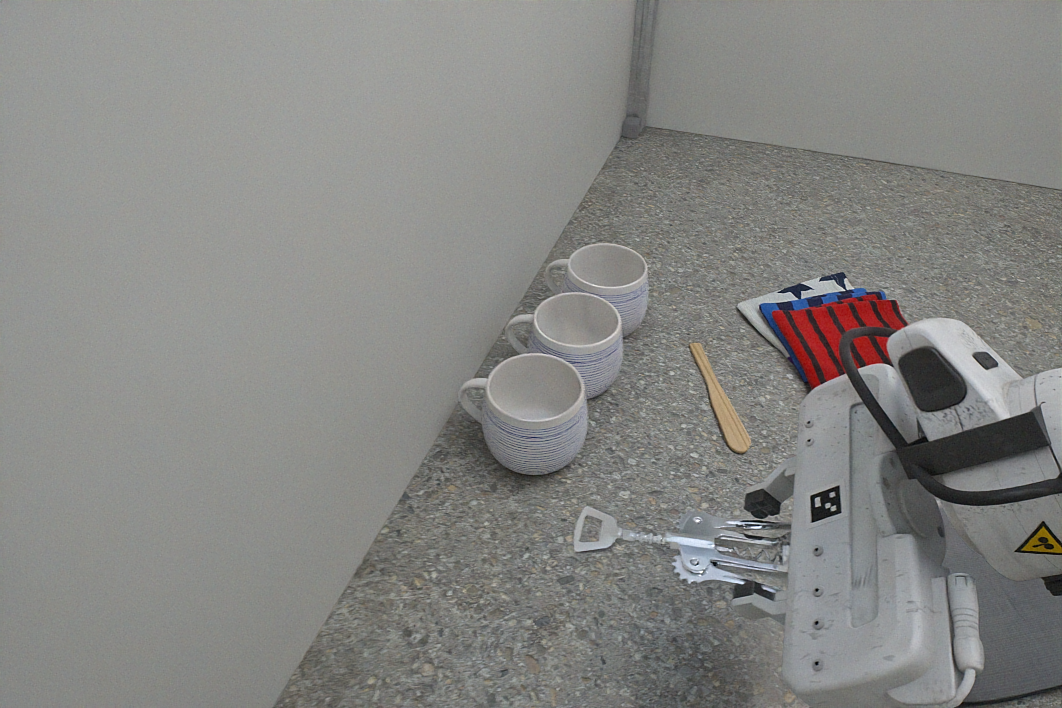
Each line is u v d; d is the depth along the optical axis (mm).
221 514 380
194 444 347
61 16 233
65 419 271
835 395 432
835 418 420
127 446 305
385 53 432
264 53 331
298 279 400
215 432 360
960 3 957
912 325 325
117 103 261
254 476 402
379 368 524
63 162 246
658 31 1122
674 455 659
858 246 937
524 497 622
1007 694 478
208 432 355
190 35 287
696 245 937
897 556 328
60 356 263
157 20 270
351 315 467
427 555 577
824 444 414
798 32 1053
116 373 290
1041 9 929
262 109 339
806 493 400
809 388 728
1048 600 527
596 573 565
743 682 498
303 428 441
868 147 1125
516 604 544
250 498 403
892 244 941
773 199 1033
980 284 871
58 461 272
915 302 842
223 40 304
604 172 1097
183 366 327
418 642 521
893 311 792
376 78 429
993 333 797
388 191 476
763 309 798
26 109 229
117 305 283
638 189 1055
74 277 261
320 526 492
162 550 341
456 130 558
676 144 1176
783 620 376
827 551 363
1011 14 944
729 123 1178
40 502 268
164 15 272
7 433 249
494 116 628
